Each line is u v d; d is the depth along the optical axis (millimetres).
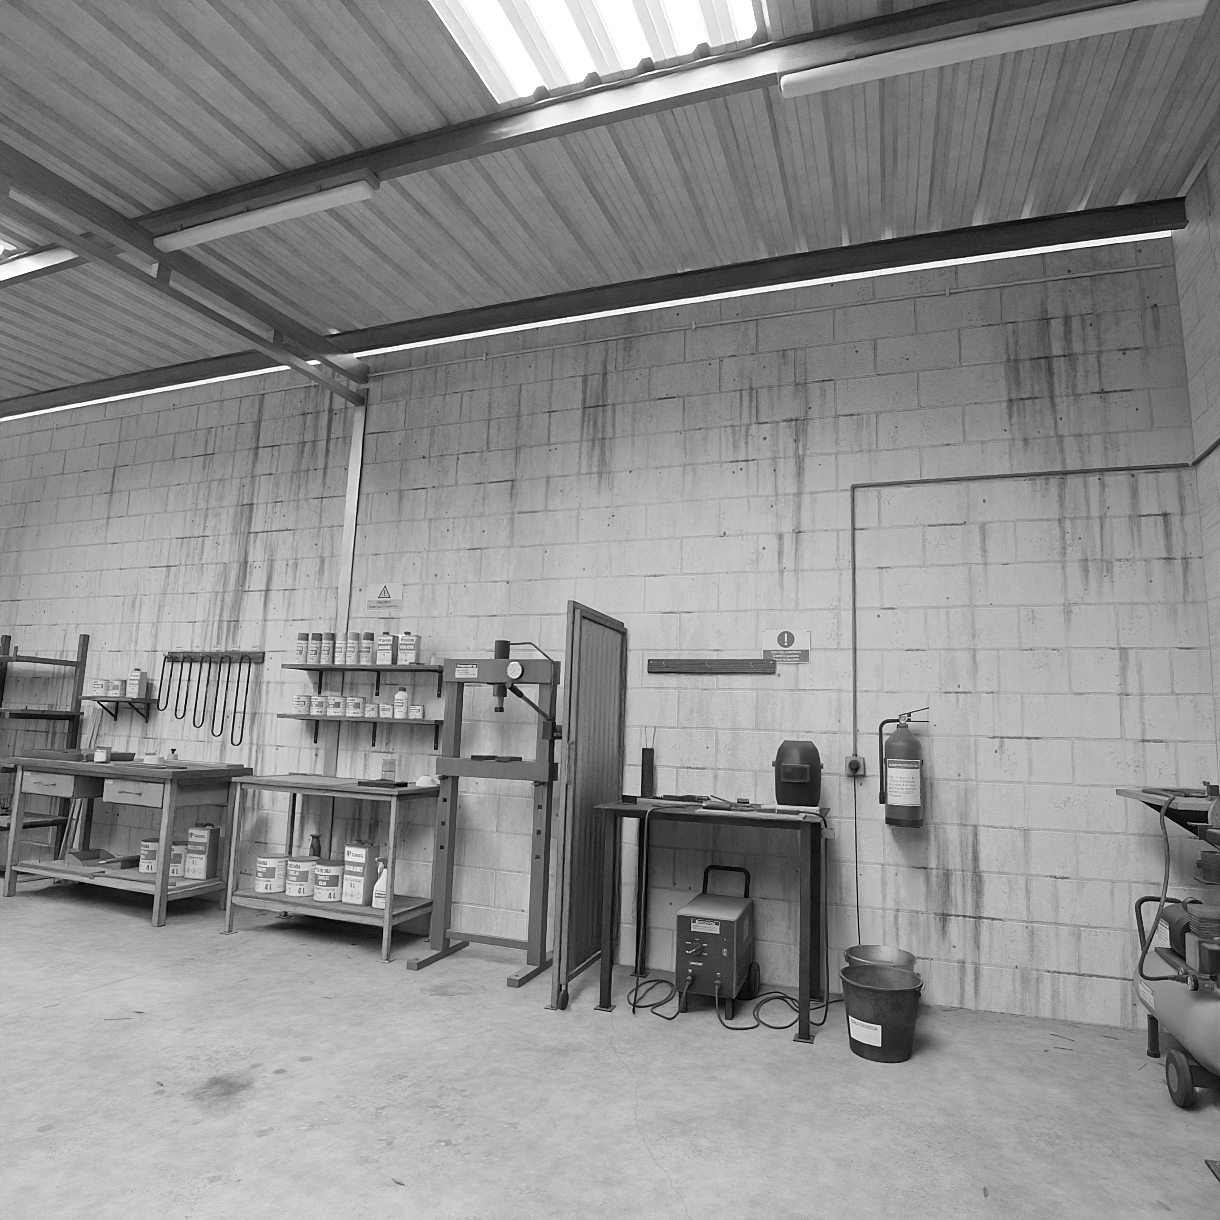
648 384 4256
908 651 3601
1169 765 3175
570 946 3280
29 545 5874
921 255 3654
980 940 3325
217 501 5239
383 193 3407
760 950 3628
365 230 3695
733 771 3798
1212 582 3148
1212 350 3077
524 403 4510
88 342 4941
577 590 4220
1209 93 2679
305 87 2809
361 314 4562
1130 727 3245
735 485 4003
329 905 3937
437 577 4540
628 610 4103
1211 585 3159
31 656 5426
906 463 3725
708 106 2859
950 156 3095
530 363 4536
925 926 3405
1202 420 3205
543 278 4139
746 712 3815
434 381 4756
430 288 4254
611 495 4237
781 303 4061
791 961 3574
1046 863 3280
